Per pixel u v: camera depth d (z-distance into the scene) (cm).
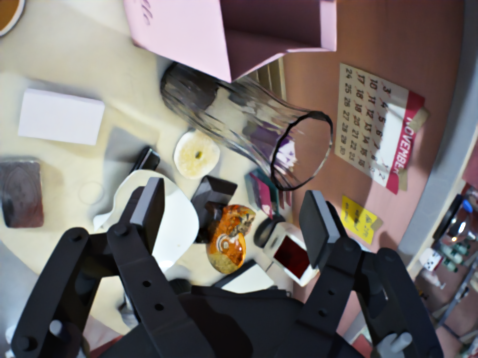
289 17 17.9
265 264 71.0
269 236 59.5
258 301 8.0
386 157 32.1
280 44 17.3
